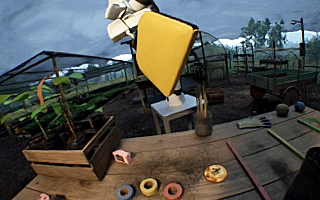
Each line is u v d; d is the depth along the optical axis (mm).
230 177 353
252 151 434
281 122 549
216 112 2625
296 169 276
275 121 573
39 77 4266
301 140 376
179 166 461
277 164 327
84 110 4268
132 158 553
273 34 15049
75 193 351
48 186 368
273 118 607
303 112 553
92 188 381
